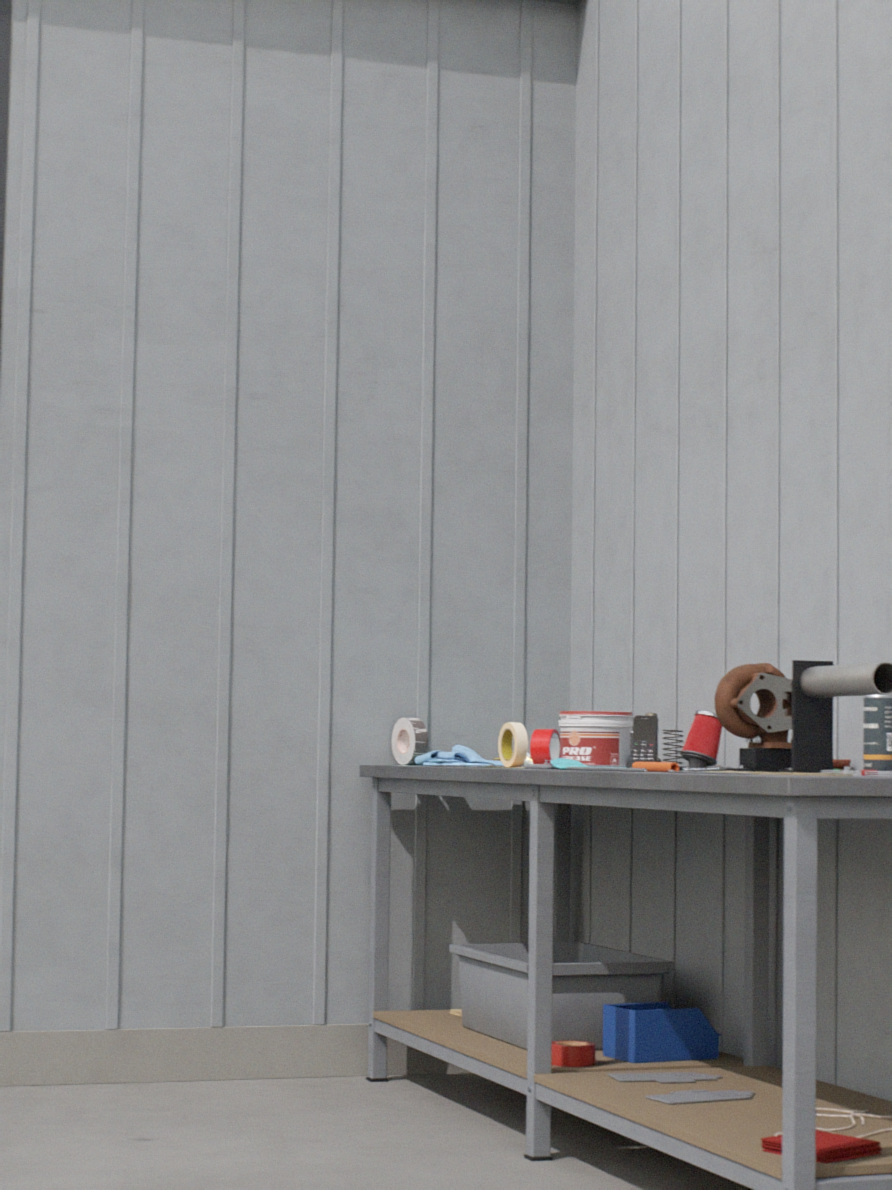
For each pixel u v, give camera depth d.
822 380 5.330
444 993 6.609
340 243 6.658
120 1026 6.301
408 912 6.590
